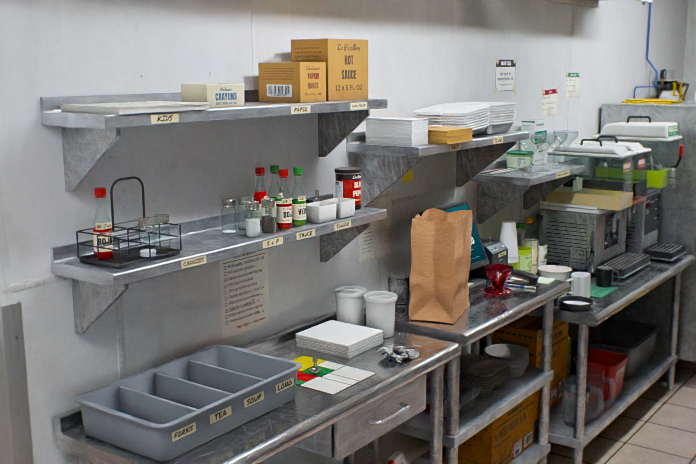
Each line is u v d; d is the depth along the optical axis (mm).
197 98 2219
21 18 1990
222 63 2519
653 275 4242
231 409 2143
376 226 3248
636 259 4356
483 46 3773
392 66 3225
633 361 4442
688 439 4190
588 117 4838
